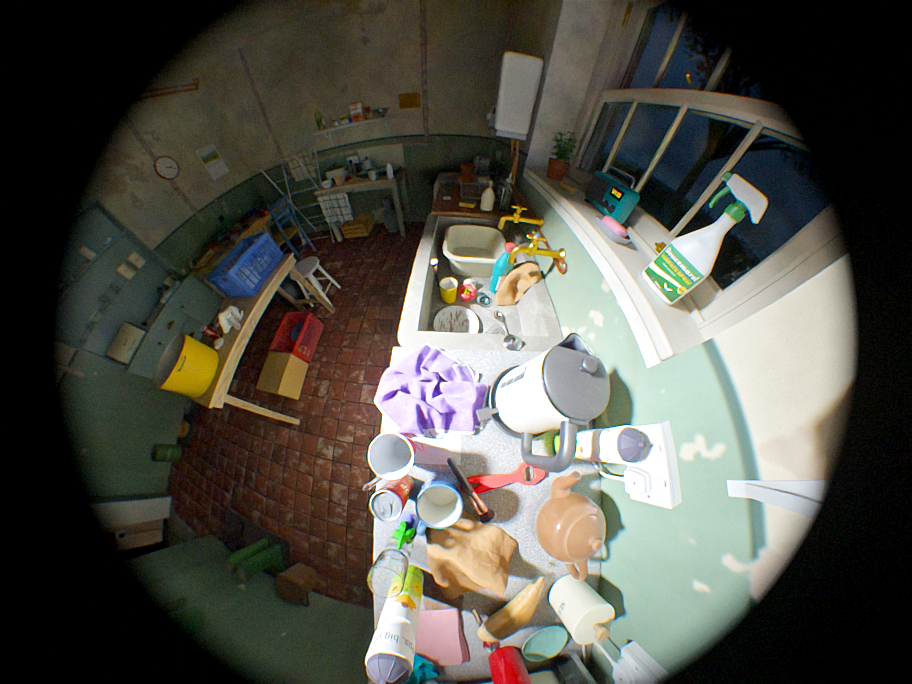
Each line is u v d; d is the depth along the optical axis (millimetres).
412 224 2435
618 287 326
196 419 885
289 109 829
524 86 413
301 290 1554
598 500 280
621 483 247
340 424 1123
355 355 1394
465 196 997
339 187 1530
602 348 380
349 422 1142
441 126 1326
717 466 91
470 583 201
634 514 189
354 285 1779
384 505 204
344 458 1010
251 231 1047
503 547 235
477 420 381
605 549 209
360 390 1260
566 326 545
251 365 1262
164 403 663
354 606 461
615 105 332
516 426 317
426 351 452
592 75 273
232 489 702
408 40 523
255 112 688
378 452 272
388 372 416
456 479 320
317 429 1083
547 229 633
